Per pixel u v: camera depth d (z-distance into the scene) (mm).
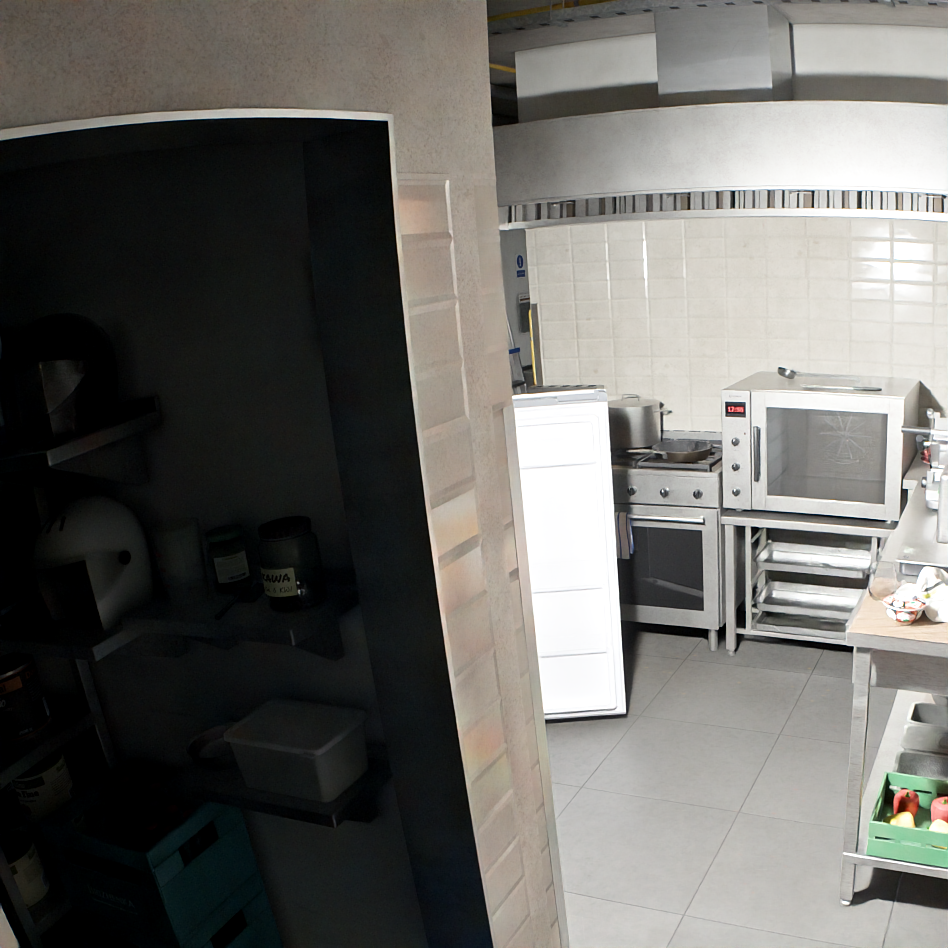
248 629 1610
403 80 1134
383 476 1431
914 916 2892
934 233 3879
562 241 4480
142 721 2190
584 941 2870
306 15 907
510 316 6886
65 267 1608
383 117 1117
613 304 4574
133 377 1693
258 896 2273
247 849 2214
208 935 2116
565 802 3539
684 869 3157
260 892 2279
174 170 1424
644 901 3022
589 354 4755
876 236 3980
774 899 3000
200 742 1966
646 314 4548
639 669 4506
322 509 1698
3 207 1572
